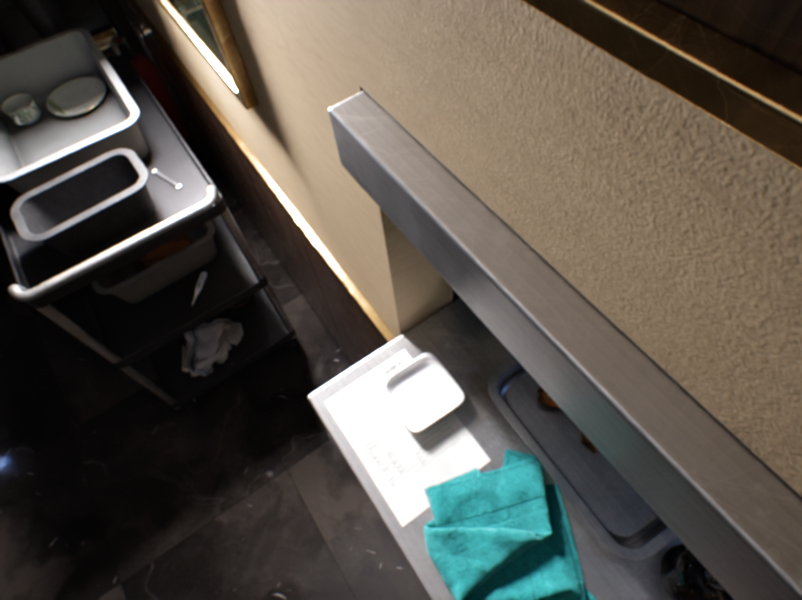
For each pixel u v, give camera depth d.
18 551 1.738
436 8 0.323
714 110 0.165
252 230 2.374
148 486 1.809
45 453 1.906
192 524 1.730
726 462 0.293
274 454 1.827
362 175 0.497
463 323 0.935
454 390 0.855
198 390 1.799
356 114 0.474
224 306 1.562
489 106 0.330
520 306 0.356
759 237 0.217
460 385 0.874
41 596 1.662
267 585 1.617
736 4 0.161
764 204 0.208
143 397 1.986
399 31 0.376
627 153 0.253
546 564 0.724
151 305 1.591
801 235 0.202
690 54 0.164
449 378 0.861
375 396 0.876
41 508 1.804
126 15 2.816
